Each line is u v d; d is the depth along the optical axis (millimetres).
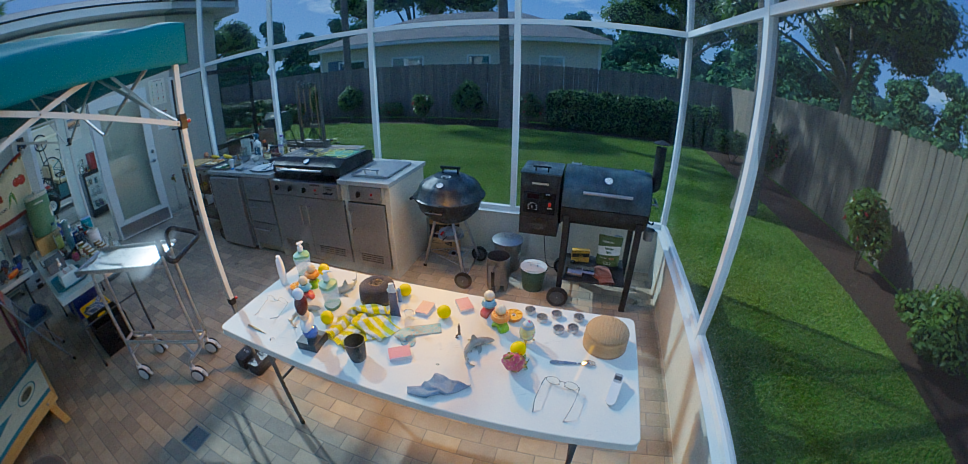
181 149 4464
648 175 2454
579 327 1532
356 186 2876
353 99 11558
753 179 1378
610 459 1618
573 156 7195
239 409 1770
